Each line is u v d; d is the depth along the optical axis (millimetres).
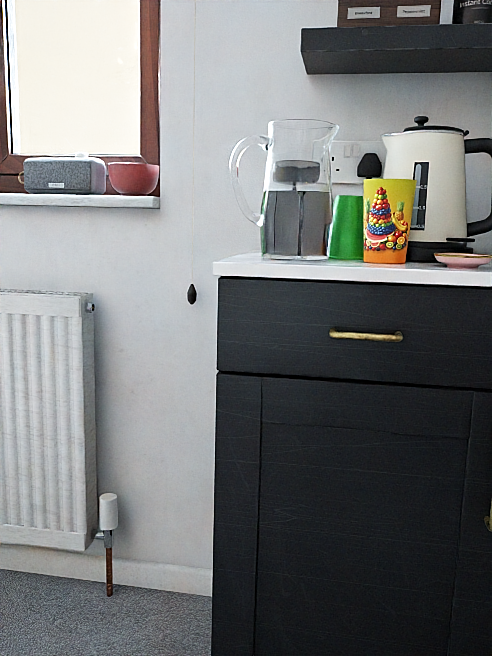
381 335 806
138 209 1328
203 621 1356
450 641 900
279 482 912
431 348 830
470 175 1198
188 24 1242
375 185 895
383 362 845
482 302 808
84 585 1477
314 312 850
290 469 905
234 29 1228
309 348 860
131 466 1440
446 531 880
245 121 1256
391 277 819
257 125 1253
